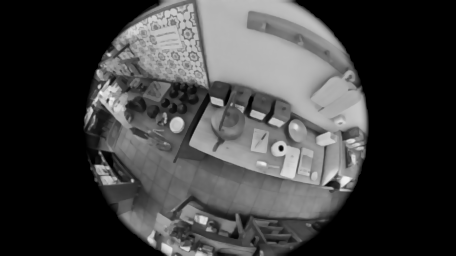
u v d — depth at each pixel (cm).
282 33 21.7
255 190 124.9
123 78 69.1
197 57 47.6
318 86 33.7
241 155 58.3
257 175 133.3
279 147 58.4
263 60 38.1
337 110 32.8
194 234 45.4
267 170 54.5
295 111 58.8
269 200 117.4
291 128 63.6
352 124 34.3
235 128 49.0
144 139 61.1
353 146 37.8
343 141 41.7
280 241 52.2
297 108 55.4
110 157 119.1
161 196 116.9
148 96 75.9
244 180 131.2
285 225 78.0
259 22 21.3
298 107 54.2
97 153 90.1
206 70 55.9
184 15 23.7
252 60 40.5
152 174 129.7
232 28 28.1
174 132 61.0
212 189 126.4
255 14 18.9
